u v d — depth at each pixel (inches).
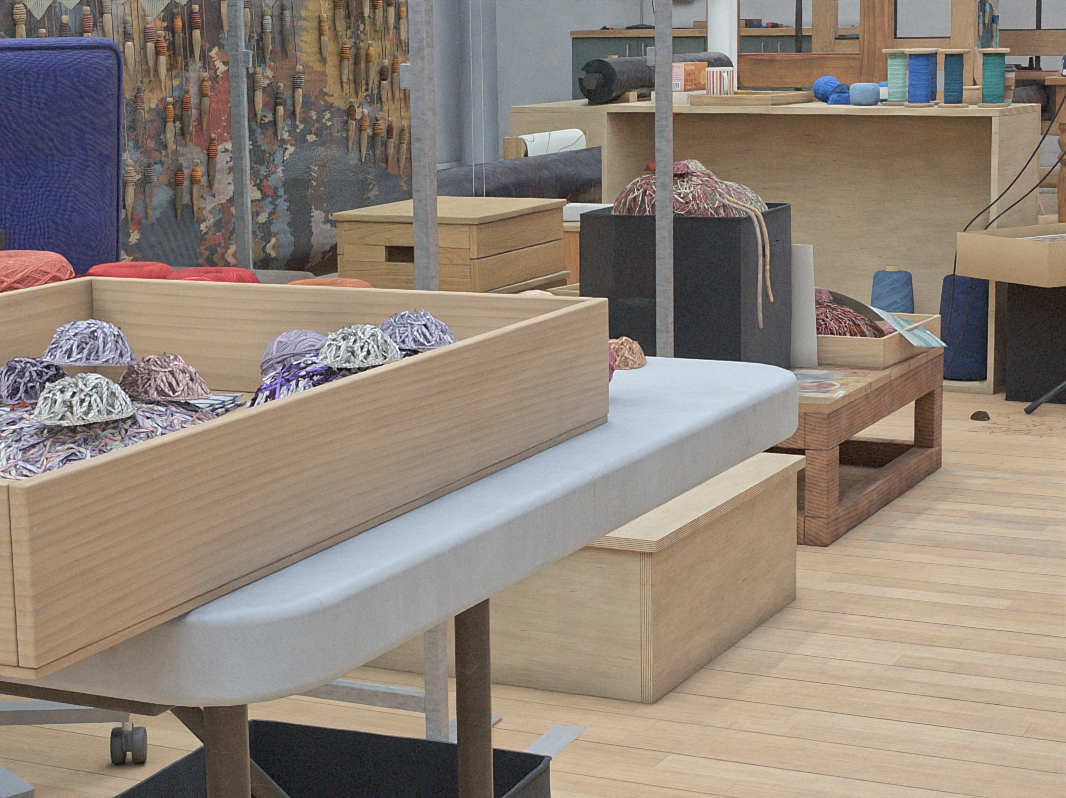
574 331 53.20
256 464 40.11
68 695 42.57
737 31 327.56
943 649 136.75
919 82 226.66
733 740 120.33
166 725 124.40
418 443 45.98
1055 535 165.69
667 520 129.37
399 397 45.08
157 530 37.29
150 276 70.42
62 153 103.25
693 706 126.32
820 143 244.58
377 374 44.16
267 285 58.78
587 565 127.20
